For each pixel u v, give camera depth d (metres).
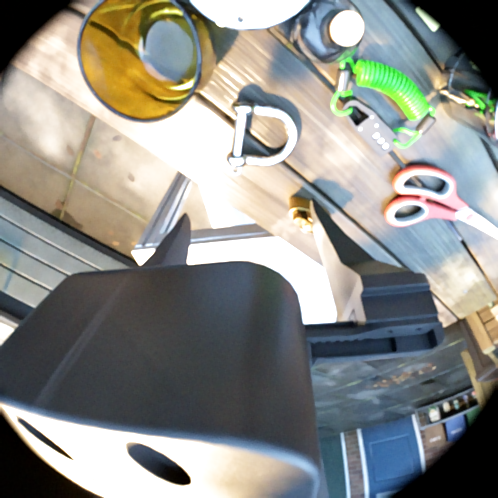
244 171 0.269
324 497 0.076
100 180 1.128
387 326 0.093
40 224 1.195
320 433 4.048
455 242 0.310
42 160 1.075
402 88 0.197
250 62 0.203
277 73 0.207
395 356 0.107
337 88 0.195
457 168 0.245
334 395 2.719
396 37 0.178
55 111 0.925
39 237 1.162
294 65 0.202
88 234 1.354
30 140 1.007
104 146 1.019
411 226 0.299
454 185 0.246
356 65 0.191
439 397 2.799
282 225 0.312
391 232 0.308
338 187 0.274
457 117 0.193
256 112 0.216
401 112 0.217
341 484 3.463
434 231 0.301
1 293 0.922
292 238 0.324
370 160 0.251
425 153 0.240
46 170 1.104
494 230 0.281
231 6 0.119
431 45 0.177
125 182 1.128
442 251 0.321
